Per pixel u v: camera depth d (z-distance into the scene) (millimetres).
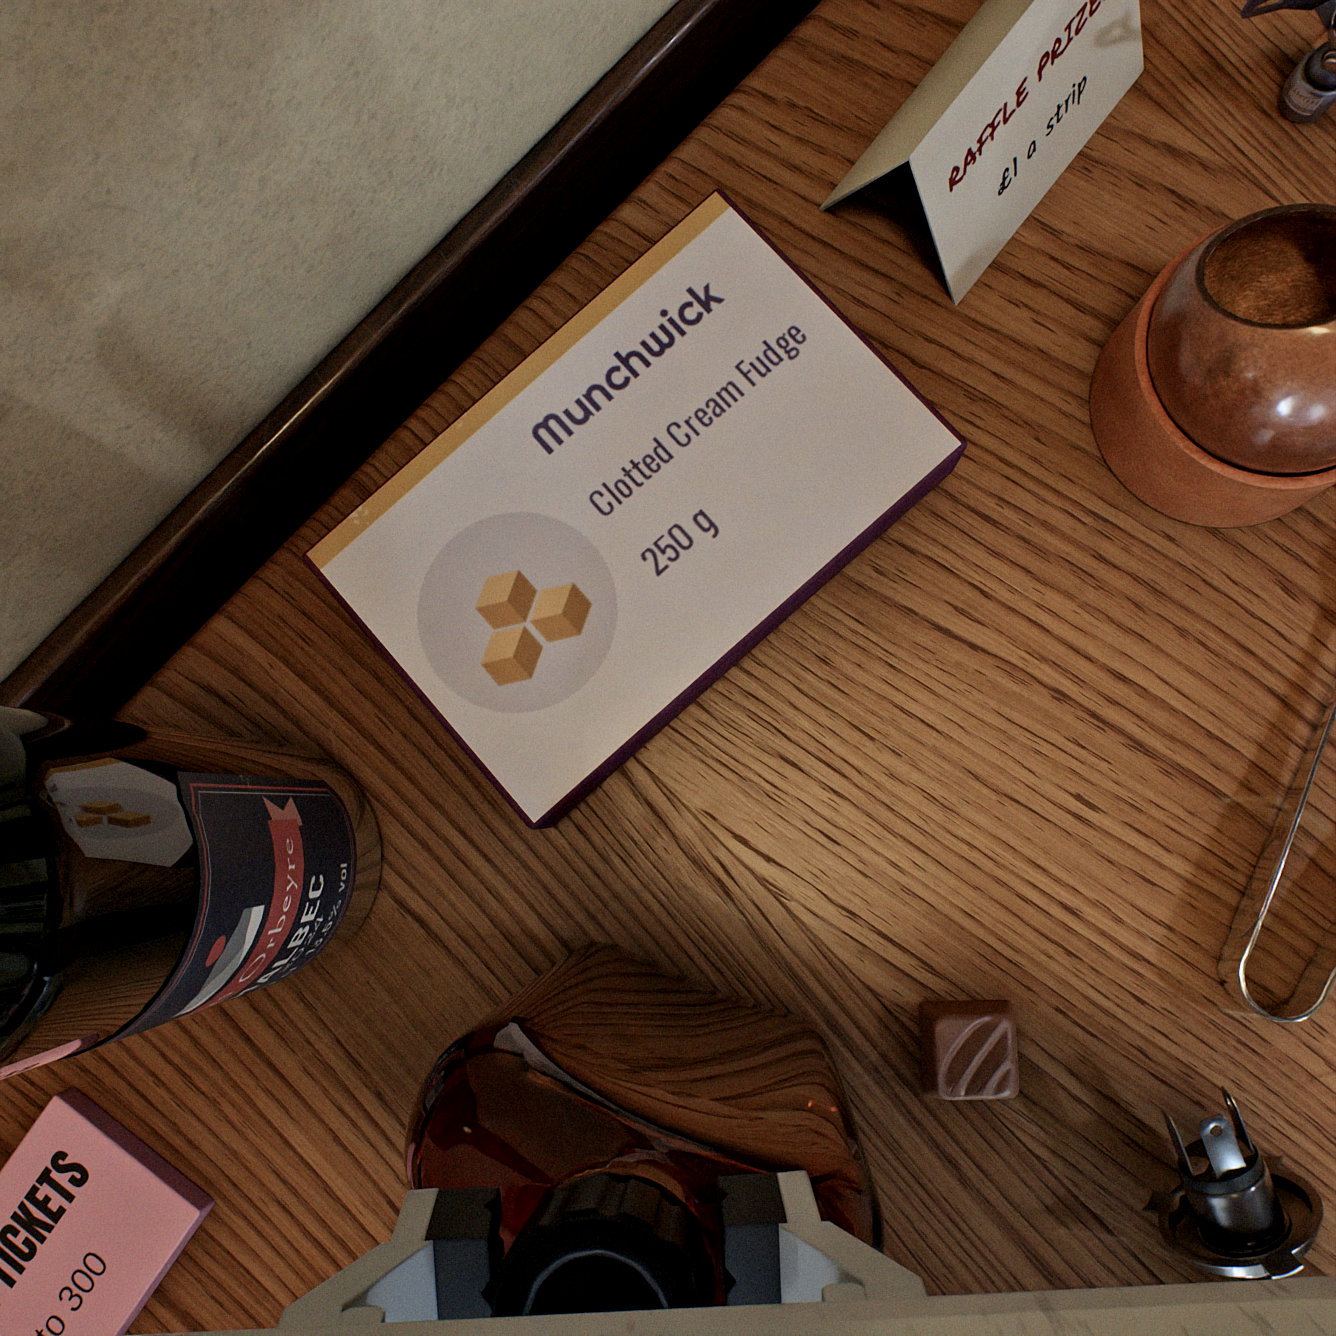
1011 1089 362
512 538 370
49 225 276
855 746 390
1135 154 404
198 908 267
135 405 347
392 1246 182
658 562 364
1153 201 402
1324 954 364
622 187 476
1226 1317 144
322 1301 168
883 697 391
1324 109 391
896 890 384
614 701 361
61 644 399
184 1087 398
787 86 418
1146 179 403
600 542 367
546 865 395
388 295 403
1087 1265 366
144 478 377
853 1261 172
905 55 416
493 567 369
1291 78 389
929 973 380
